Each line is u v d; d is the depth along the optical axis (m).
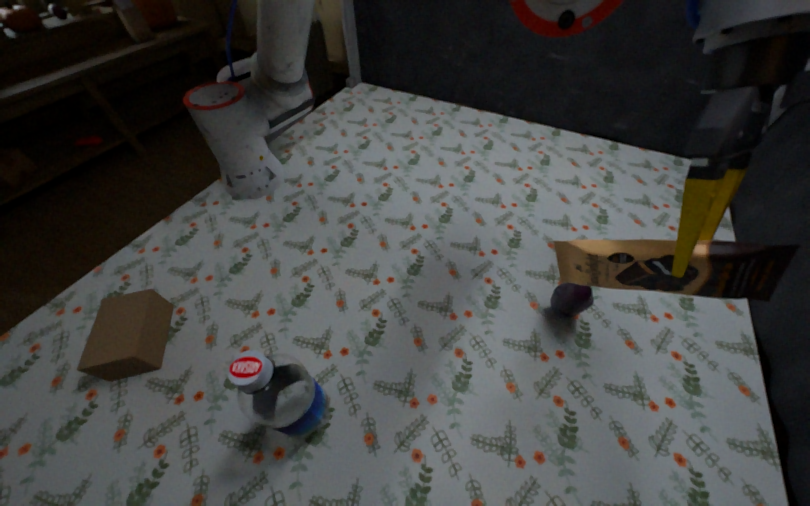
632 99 0.791
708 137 0.213
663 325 0.524
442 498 0.383
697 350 0.497
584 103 0.838
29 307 1.390
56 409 0.448
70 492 0.388
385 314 0.540
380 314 0.540
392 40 0.963
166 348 0.503
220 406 0.449
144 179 1.951
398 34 0.945
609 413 0.441
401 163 0.811
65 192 1.877
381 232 0.659
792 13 0.188
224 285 0.578
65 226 1.701
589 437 0.423
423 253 0.624
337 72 2.453
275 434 0.427
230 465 0.405
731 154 0.245
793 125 0.627
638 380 0.469
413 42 0.943
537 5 0.196
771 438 0.421
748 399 0.452
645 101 0.781
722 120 0.209
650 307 0.546
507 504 0.379
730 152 0.220
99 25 1.870
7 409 0.448
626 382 0.467
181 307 0.550
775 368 0.472
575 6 0.186
